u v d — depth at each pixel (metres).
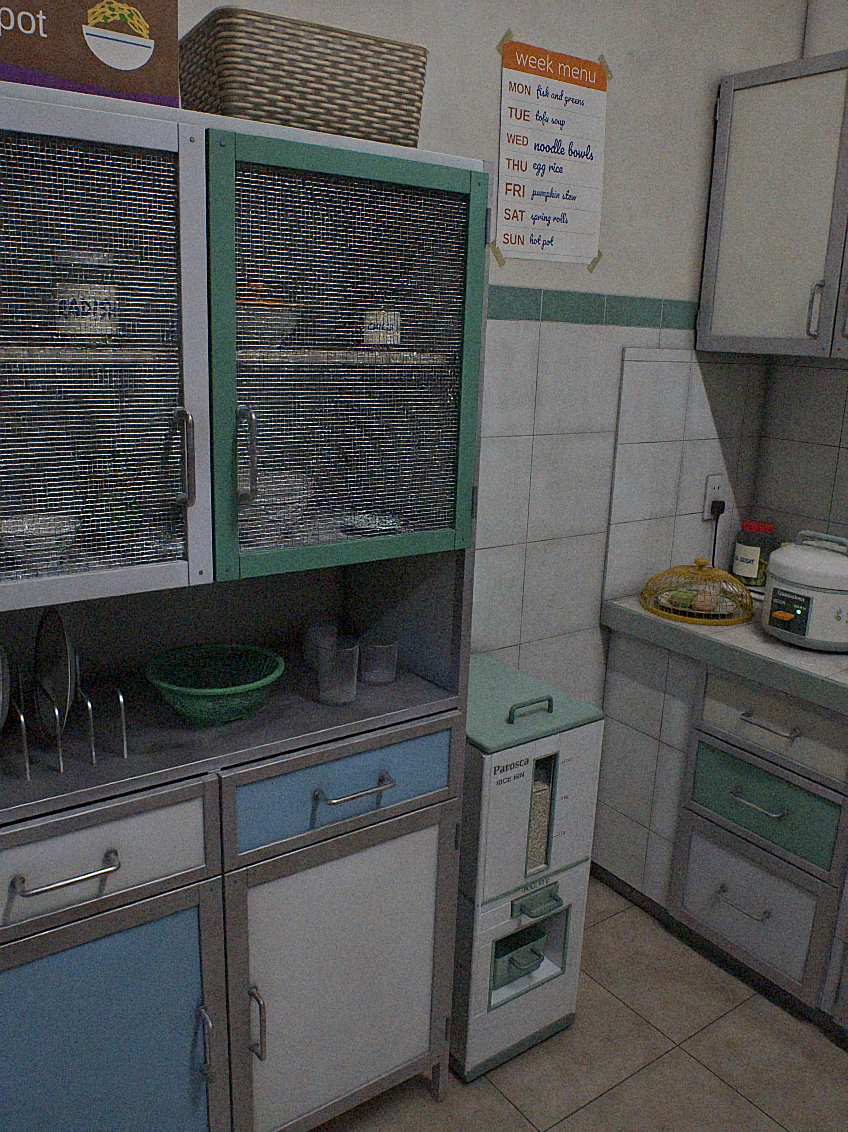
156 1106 1.340
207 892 1.302
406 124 1.299
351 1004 1.531
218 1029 1.369
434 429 1.366
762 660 1.925
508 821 1.681
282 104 1.202
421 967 1.612
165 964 1.294
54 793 1.164
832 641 1.930
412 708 1.480
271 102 1.194
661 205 2.118
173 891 1.269
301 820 1.380
